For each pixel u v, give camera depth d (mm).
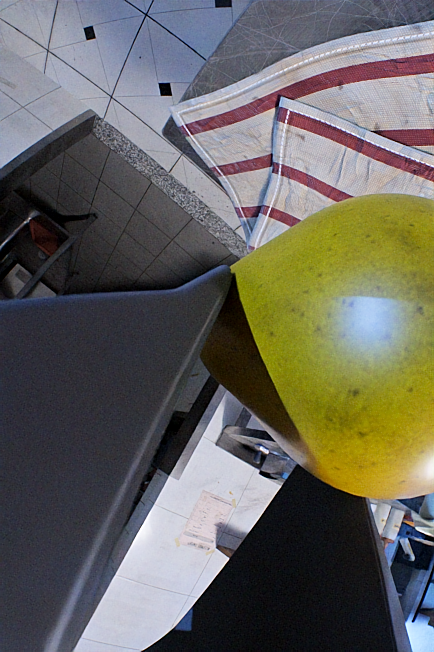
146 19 730
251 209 269
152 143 1257
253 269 59
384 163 176
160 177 1431
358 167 187
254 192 251
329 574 55
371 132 162
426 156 156
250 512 1376
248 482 1394
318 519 67
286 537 68
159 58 866
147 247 2033
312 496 73
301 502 74
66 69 996
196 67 864
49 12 736
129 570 1024
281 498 79
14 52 941
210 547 1233
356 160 184
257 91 171
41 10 728
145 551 1077
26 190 2031
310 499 73
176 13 691
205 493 1265
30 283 1666
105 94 1080
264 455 1404
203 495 1259
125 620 960
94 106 1156
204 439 1304
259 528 75
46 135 1048
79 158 1514
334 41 123
